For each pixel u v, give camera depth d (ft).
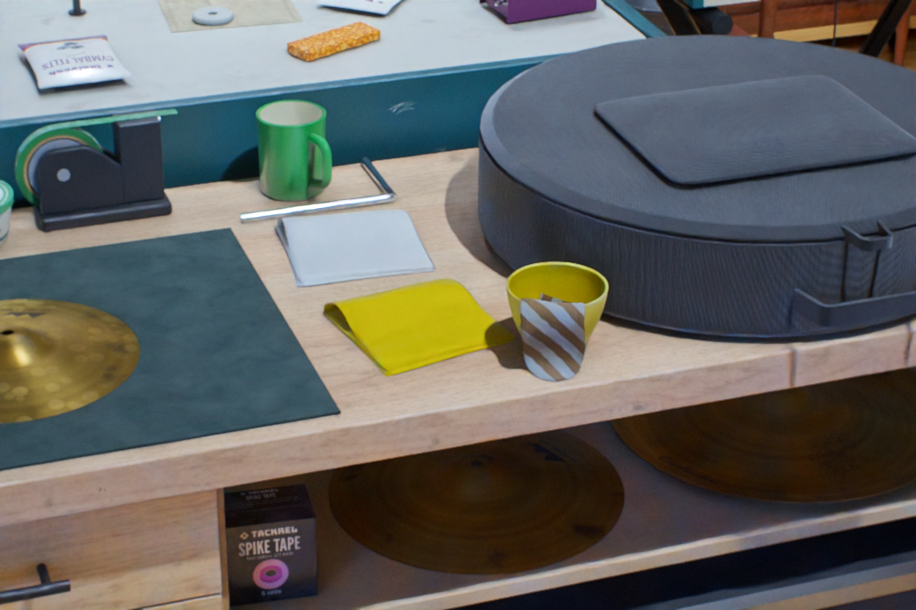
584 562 7.493
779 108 7.668
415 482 7.850
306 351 7.058
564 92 7.974
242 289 7.423
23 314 7.186
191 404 6.718
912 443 8.210
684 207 7.083
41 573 6.551
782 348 7.104
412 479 7.870
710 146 7.368
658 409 7.014
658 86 8.027
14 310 7.226
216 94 8.286
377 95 8.456
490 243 7.674
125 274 7.518
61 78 8.297
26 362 6.858
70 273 7.521
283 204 8.078
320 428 6.620
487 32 8.939
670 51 8.365
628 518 7.744
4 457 6.429
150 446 6.517
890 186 7.245
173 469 6.494
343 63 8.609
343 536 7.625
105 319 7.199
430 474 7.887
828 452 8.079
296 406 6.713
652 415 8.377
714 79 8.095
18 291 7.395
